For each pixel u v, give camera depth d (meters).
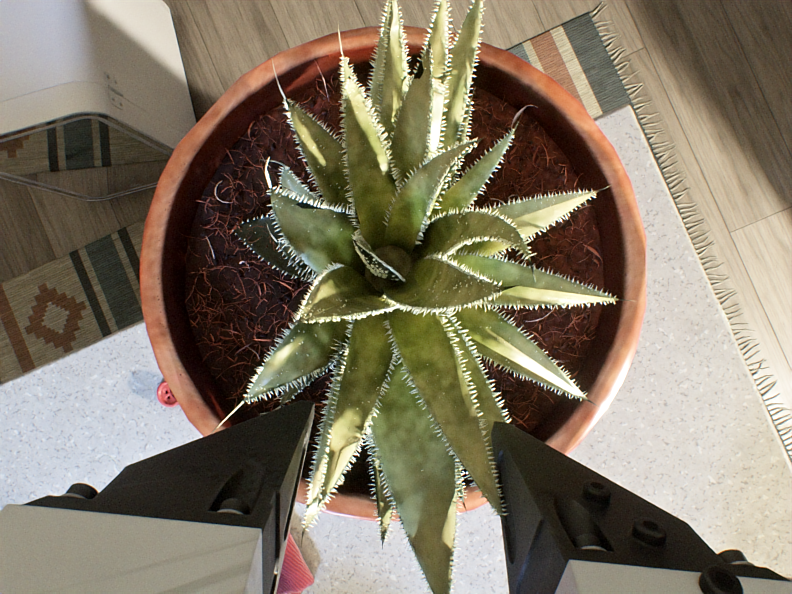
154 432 0.422
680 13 1.262
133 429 0.423
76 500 0.095
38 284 1.397
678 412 0.388
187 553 0.085
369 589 0.408
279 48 1.344
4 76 0.909
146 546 0.085
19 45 0.906
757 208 1.249
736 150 1.252
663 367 0.389
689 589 0.089
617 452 0.392
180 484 0.104
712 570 0.090
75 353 0.427
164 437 0.421
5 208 1.408
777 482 0.382
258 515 0.096
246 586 0.083
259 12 1.348
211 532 0.089
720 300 1.253
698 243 1.257
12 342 1.404
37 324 1.398
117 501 0.096
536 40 1.286
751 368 1.252
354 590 0.409
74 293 1.389
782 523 0.382
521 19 1.293
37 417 0.430
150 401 0.422
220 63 1.357
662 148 1.264
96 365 0.426
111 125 0.977
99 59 0.942
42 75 0.903
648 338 0.390
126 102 1.000
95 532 0.086
